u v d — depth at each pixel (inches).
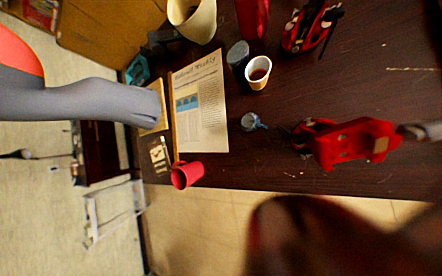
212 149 13.89
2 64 7.67
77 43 61.30
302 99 9.34
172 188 62.96
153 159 20.02
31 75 9.06
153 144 19.80
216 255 49.40
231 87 12.51
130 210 74.10
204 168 15.02
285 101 9.96
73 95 11.24
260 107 11.05
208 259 51.87
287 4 9.56
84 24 53.71
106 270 61.87
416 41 6.52
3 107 8.35
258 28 9.95
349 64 7.90
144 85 21.61
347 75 7.98
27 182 46.47
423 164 6.59
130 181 77.74
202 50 14.28
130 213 76.99
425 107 6.48
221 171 13.69
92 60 73.94
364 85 7.60
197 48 14.68
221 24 12.77
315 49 8.78
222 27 12.73
